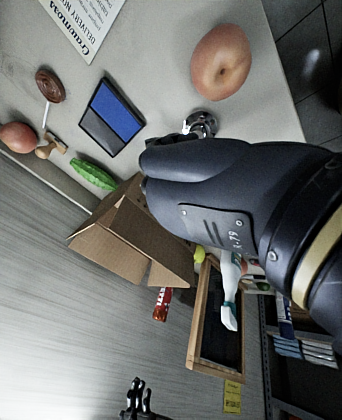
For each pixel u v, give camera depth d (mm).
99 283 562
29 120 435
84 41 273
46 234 492
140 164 105
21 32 291
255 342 1242
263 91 260
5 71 353
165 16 229
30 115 422
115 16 241
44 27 276
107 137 404
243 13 208
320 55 773
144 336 625
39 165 511
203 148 74
